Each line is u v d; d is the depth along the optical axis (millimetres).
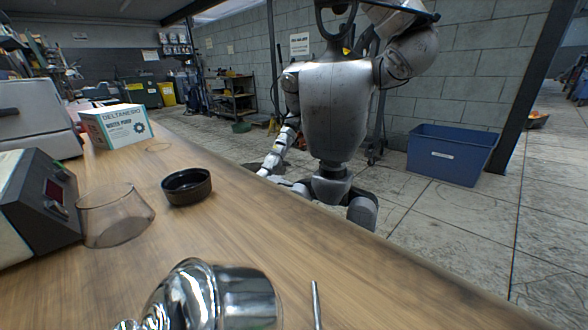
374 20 340
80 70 5780
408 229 1526
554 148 2574
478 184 1983
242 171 511
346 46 565
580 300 1042
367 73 536
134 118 746
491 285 1132
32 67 4415
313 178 746
